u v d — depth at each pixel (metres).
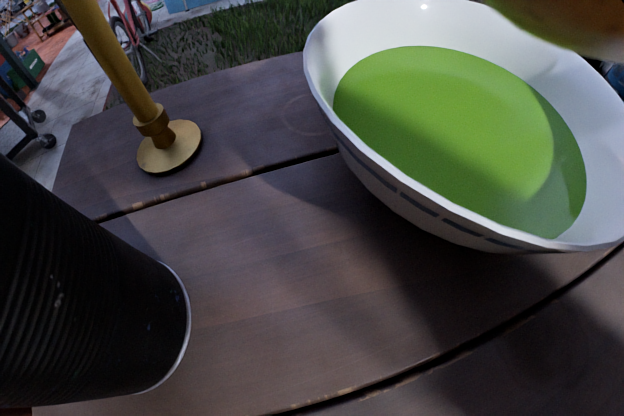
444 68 0.197
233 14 1.995
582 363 0.125
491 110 0.171
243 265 0.181
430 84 0.186
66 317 0.071
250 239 0.190
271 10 1.906
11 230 0.055
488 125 0.163
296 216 0.197
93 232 0.101
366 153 0.100
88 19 0.118
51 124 1.569
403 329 0.154
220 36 1.862
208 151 0.235
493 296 0.157
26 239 0.060
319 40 0.156
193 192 0.220
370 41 0.201
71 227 0.085
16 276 0.054
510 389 0.127
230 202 0.206
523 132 0.159
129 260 0.120
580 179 0.138
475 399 0.128
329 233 0.188
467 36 0.199
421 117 0.169
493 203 0.135
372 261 0.176
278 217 0.197
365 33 0.193
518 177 0.142
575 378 0.121
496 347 0.141
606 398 0.108
